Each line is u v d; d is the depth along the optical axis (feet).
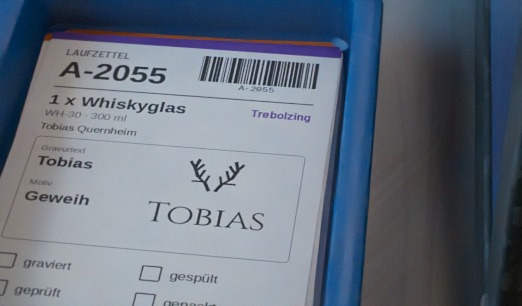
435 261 1.442
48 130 1.556
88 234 1.444
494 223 1.121
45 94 1.598
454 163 1.542
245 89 1.595
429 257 1.446
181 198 1.477
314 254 1.422
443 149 1.557
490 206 1.272
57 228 1.451
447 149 1.557
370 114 1.457
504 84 1.190
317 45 1.657
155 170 1.507
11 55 1.567
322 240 1.449
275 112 1.567
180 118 1.564
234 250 1.424
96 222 1.456
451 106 1.606
